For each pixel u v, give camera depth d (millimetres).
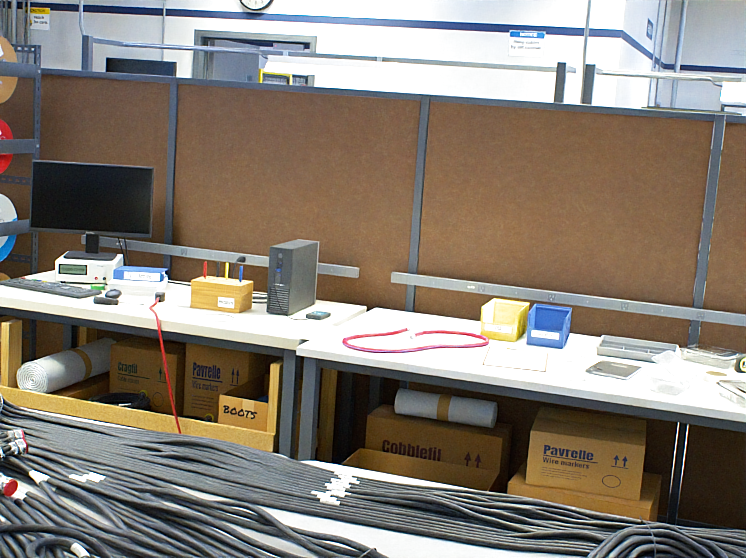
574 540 2586
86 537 2223
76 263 4776
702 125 4290
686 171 4333
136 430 3178
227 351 4663
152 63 8470
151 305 4390
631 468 3778
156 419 4296
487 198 4607
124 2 8553
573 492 3827
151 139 5081
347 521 2634
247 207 4970
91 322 4373
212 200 5022
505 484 4392
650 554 2489
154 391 4792
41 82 5229
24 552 2168
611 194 4439
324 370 4682
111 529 2447
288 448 4148
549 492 3834
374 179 4756
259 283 5003
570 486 3842
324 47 8074
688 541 2495
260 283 5001
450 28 7753
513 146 4541
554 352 4117
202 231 5060
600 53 7445
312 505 2695
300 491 2778
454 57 7772
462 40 7737
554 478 3853
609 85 7454
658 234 4401
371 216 4784
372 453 4352
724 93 4598
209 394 4717
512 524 2629
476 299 4682
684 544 2531
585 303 4467
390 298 4807
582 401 3652
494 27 7652
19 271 5417
